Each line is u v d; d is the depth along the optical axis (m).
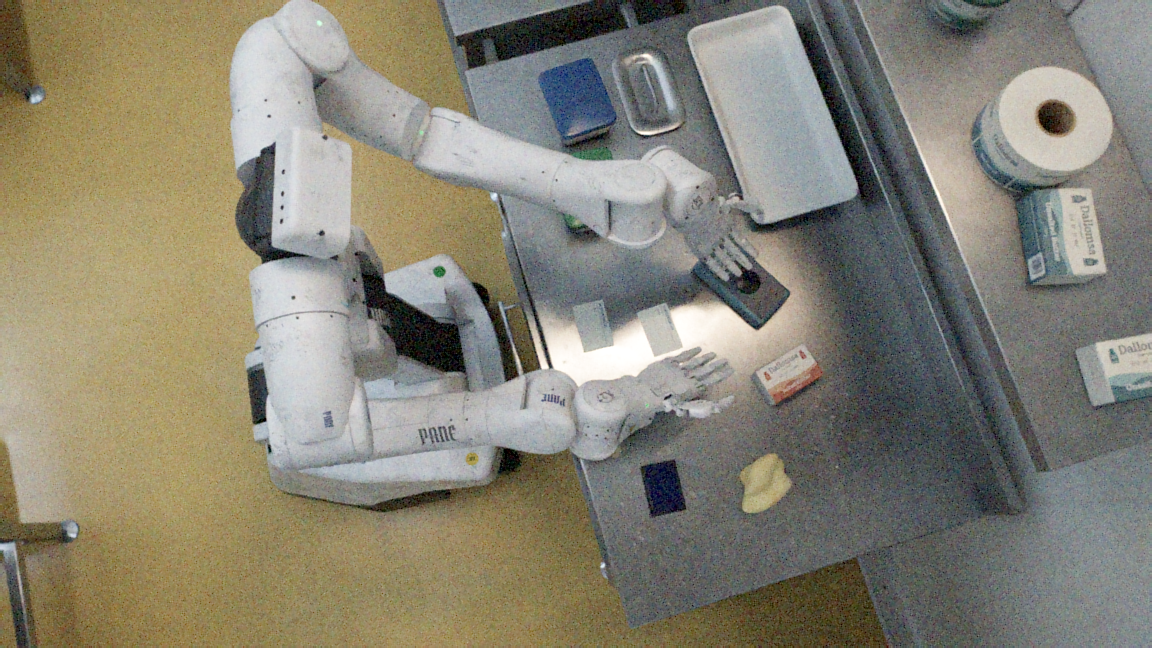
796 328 1.444
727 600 2.169
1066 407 0.894
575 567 2.182
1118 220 0.941
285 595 2.157
